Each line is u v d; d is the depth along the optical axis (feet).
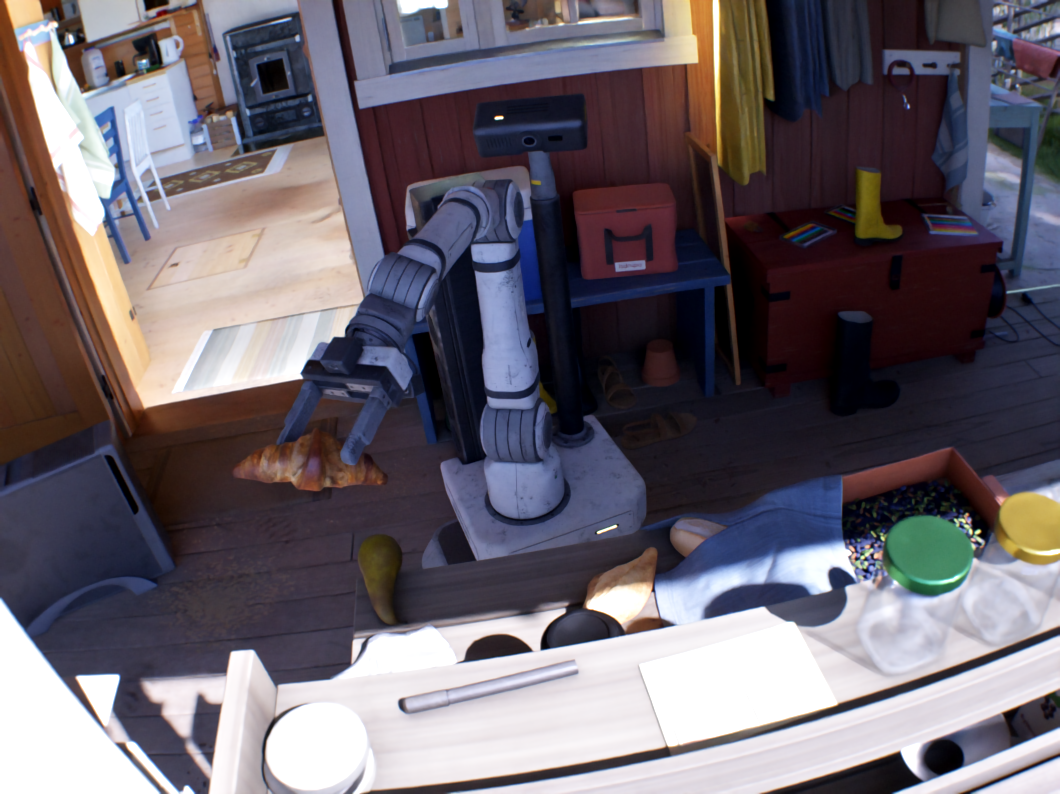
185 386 10.079
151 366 10.747
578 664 1.863
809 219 8.296
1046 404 7.529
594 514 4.784
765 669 1.760
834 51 6.934
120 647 6.361
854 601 1.887
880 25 7.503
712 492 7.238
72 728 1.154
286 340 10.748
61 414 8.595
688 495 7.250
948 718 1.541
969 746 2.239
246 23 21.073
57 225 7.811
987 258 7.628
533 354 4.459
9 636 1.046
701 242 8.298
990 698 1.506
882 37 7.584
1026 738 2.095
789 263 7.454
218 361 10.524
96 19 19.188
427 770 1.655
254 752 1.628
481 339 4.899
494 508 4.884
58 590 6.508
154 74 19.673
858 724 1.439
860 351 7.451
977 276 7.744
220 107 22.330
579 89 7.703
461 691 1.789
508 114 4.002
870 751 1.528
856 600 1.889
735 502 7.084
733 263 8.585
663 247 7.597
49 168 7.659
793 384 8.474
